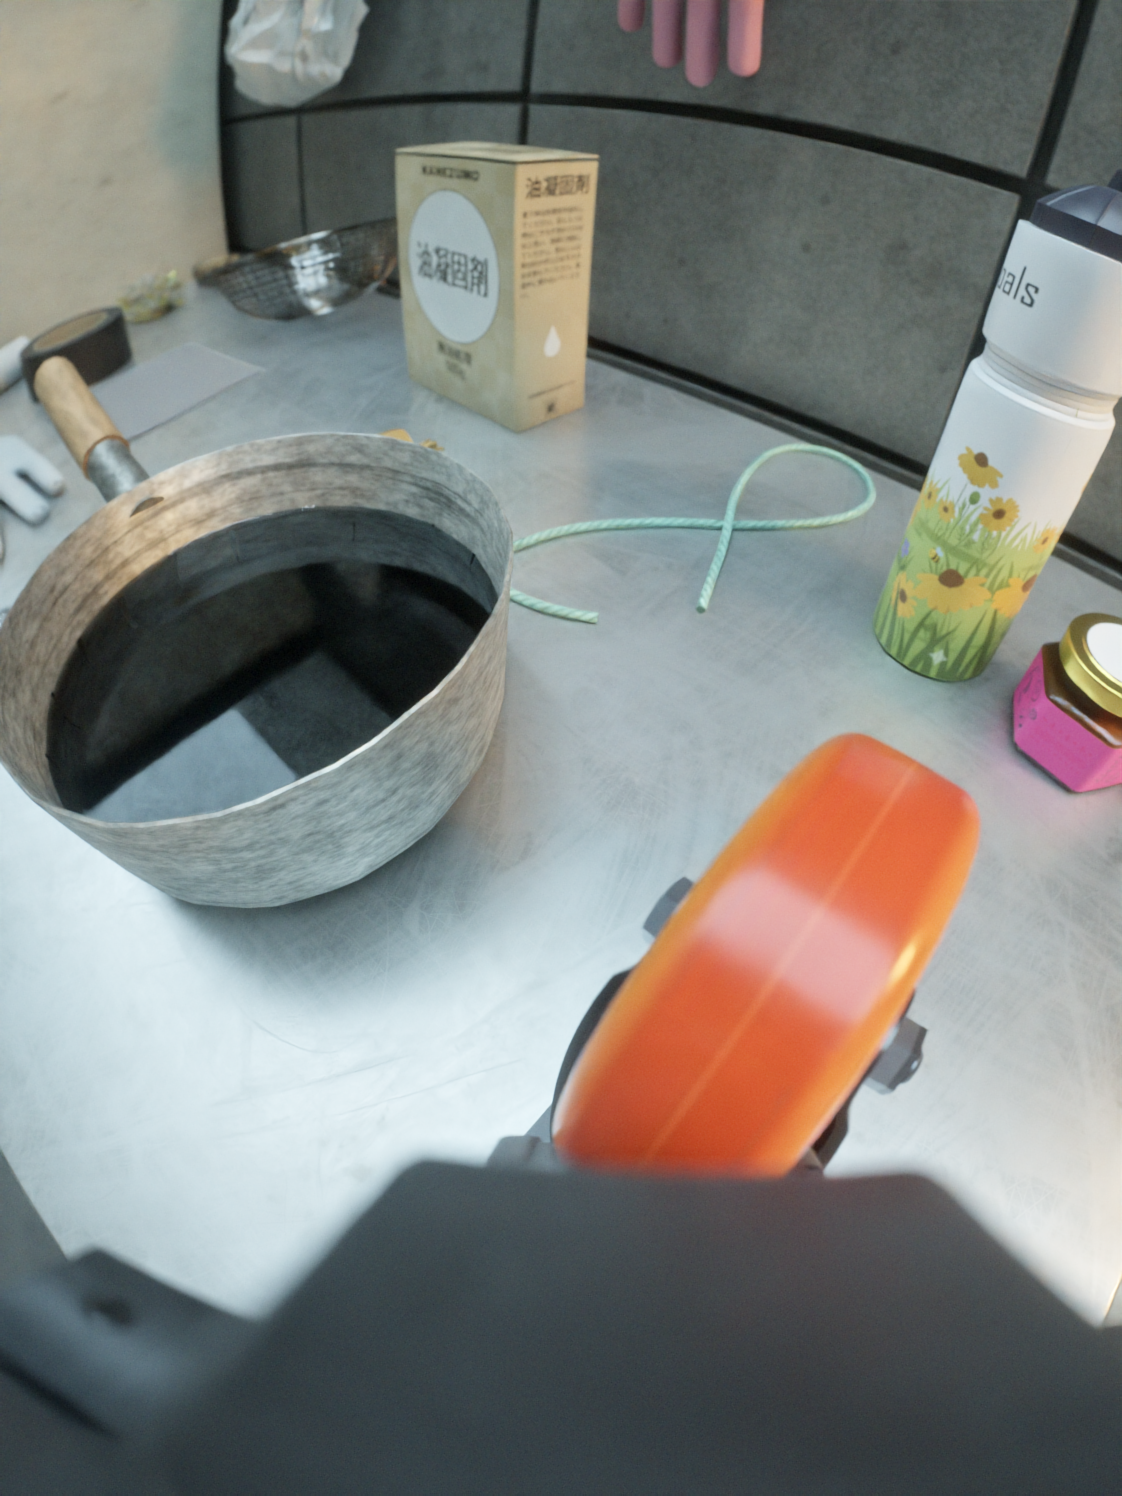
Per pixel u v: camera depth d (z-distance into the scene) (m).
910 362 0.416
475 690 0.188
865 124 0.335
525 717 0.259
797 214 0.392
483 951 0.193
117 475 0.205
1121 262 0.182
